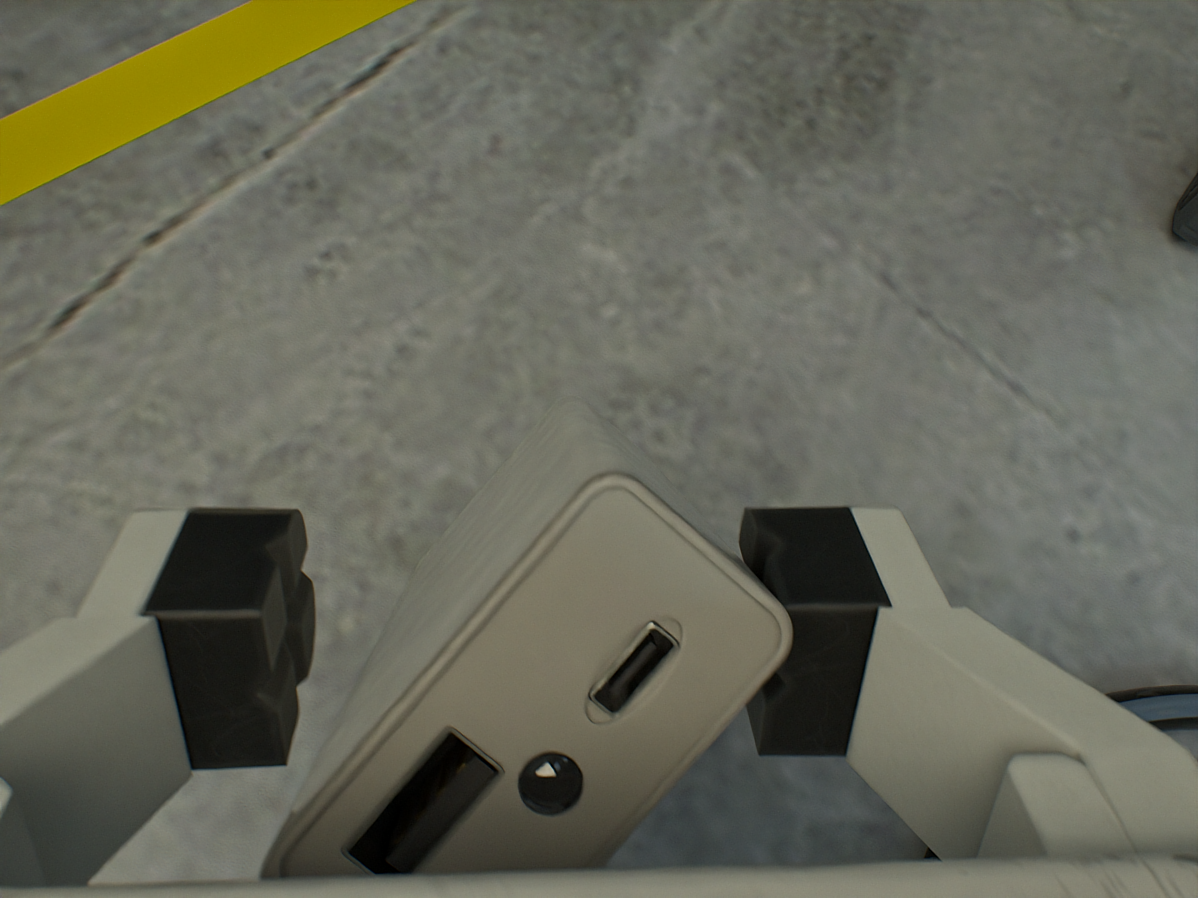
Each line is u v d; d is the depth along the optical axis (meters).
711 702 0.084
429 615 0.109
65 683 0.078
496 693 0.083
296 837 0.083
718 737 0.274
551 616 0.083
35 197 0.313
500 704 0.083
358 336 0.305
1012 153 0.339
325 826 0.083
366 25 0.341
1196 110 0.349
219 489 0.288
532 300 0.312
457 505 0.290
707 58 0.344
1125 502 0.302
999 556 0.295
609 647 0.083
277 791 0.263
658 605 0.083
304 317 0.306
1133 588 0.294
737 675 0.084
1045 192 0.335
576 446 0.108
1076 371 0.315
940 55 0.350
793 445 0.302
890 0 0.356
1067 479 0.303
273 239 0.314
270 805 0.262
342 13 0.341
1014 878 0.058
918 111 0.342
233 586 0.089
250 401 0.297
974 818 0.086
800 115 0.339
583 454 0.099
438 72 0.336
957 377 0.312
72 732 0.080
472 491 0.292
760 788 0.270
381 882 0.056
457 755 0.091
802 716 0.096
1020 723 0.079
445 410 0.299
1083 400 0.312
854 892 0.056
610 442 0.110
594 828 0.085
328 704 0.271
